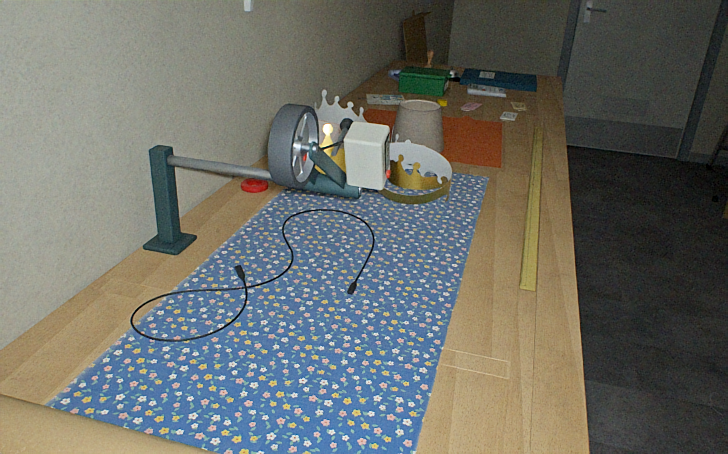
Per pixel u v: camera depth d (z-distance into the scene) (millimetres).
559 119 1998
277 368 795
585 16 4305
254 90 1453
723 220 3537
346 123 960
